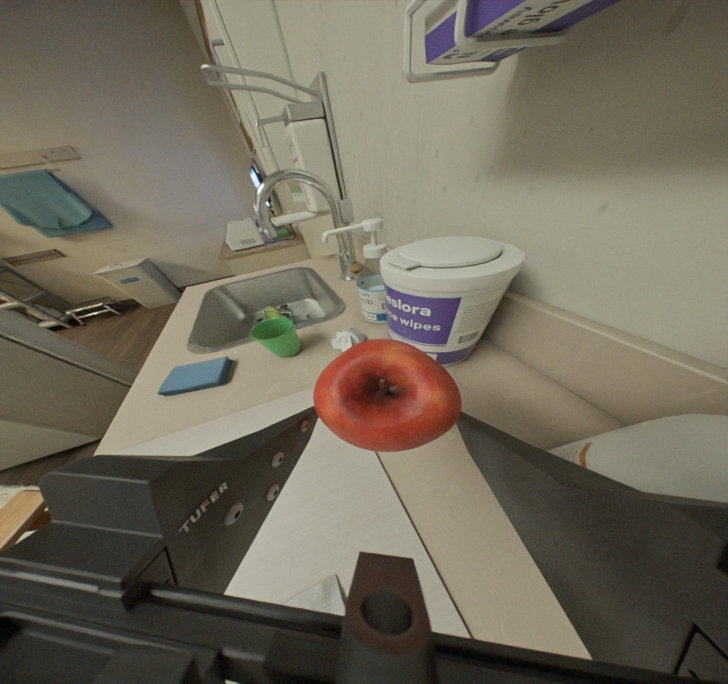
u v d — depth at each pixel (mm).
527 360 269
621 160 145
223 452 68
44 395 959
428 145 271
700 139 118
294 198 850
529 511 62
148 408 303
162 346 430
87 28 1423
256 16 433
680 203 133
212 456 65
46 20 1364
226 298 675
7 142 1639
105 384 1229
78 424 1021
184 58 1618
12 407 851
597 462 111
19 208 1835
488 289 179
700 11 104
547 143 174
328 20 322
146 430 273
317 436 233
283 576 153
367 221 263
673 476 89
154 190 2089
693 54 110
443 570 147
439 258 179
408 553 154
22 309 2459
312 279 627
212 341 475
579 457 124
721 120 111
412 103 264
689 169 125
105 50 1498
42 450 1006
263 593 148
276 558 161
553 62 151
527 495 63
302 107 418
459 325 214
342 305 457
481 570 145
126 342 2016
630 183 146
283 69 493
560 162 172
